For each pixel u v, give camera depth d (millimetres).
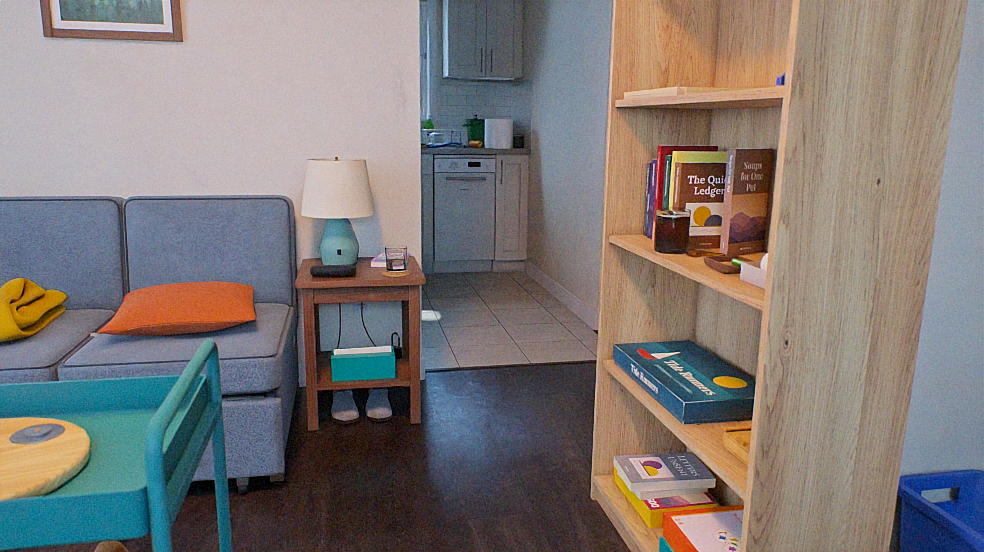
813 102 1117
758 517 1262
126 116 2630
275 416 2061
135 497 704
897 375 1258
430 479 2202
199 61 2640
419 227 2930
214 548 1832
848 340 1222
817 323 1203
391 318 2987
